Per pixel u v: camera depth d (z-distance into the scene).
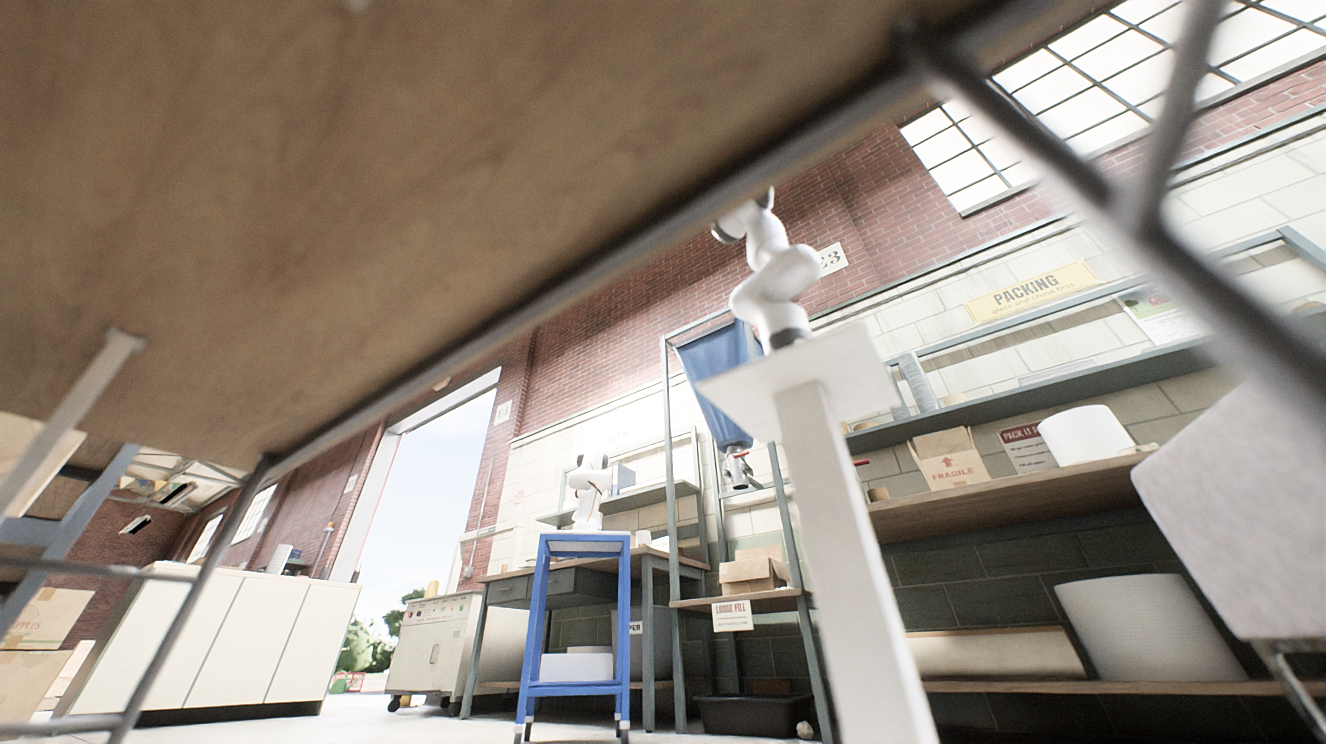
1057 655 1.496
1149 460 1.154
